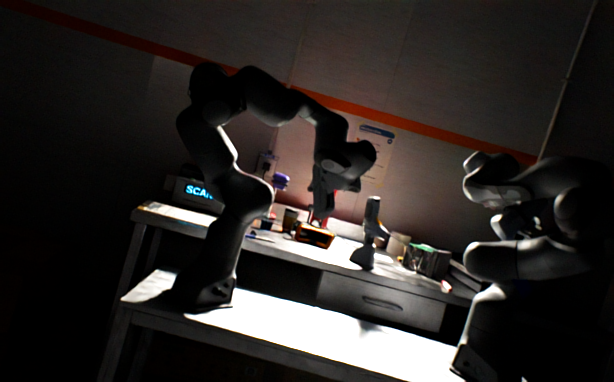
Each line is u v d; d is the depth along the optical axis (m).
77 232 2.682
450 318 2.924
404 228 2.852
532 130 2.871
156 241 2.597
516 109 2.852
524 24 2.813
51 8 2.577
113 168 2.671
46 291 2.191
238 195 1.527
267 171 2.694
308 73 2.724
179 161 2.700
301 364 1.429
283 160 2.752
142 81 2.646
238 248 1.599
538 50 2.833
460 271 2.392
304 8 2.692
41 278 2.084
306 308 1.805
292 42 2.702
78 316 2.722
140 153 2.677
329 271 1.994
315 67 2.725
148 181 2.694
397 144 2.805
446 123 2.821
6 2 2.555
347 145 1.562
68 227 2.676
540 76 2.848
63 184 2.655
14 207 2.642
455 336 2.936
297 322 1.632
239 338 1.426
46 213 2.660
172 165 2.698
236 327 1.445
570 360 2.637
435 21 2.765
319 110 1.578
